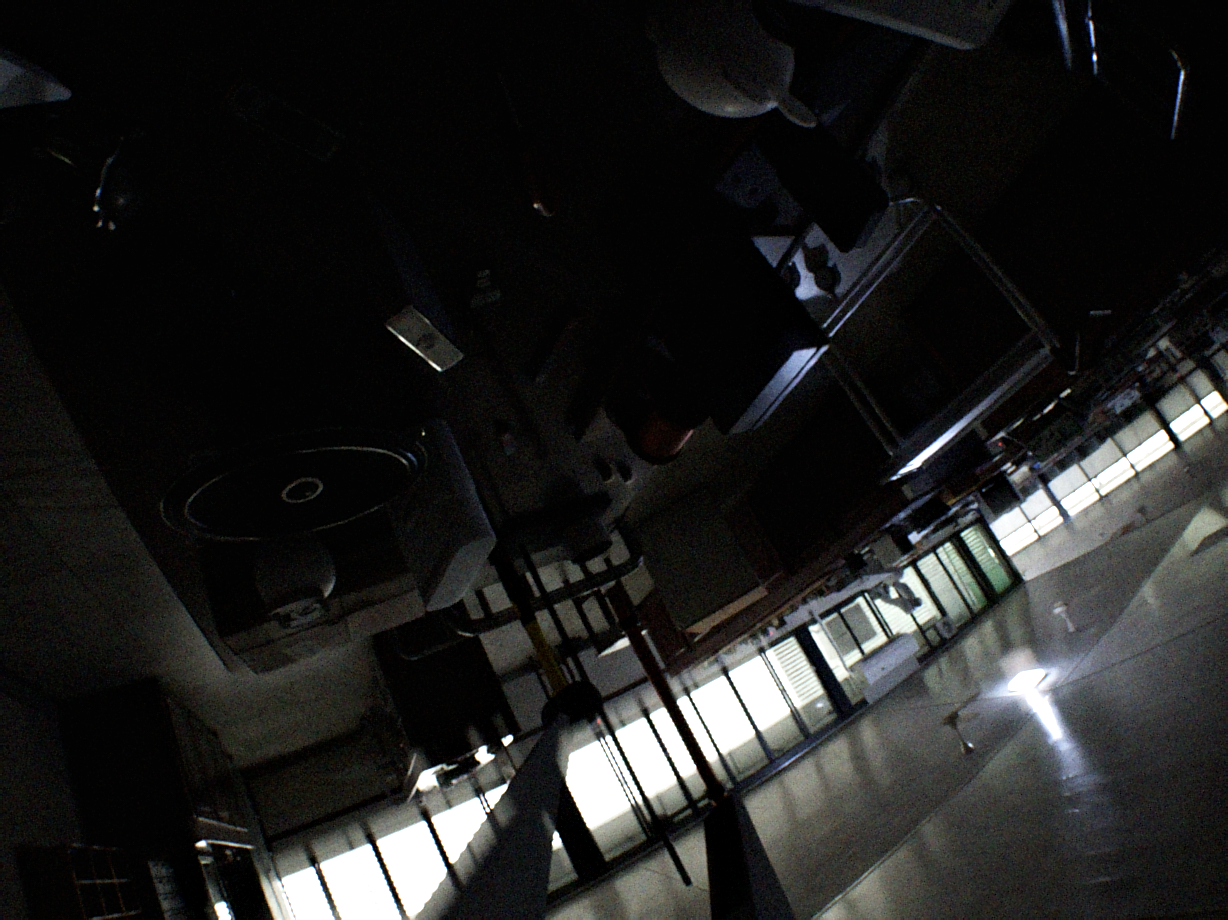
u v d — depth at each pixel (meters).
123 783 2.740
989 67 2.057
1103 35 1.662
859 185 0.495
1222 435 10.551
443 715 3.809
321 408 0.534
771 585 5.271
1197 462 10.694
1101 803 3.090
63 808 2.405
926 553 10.170
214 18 0.280
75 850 2.061
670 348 0.728
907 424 4.333
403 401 0.646
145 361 0.407
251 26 0.294
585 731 7.173
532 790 0.126
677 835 6.791
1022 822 3.548
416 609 0.975
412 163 0.422
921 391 4.590
